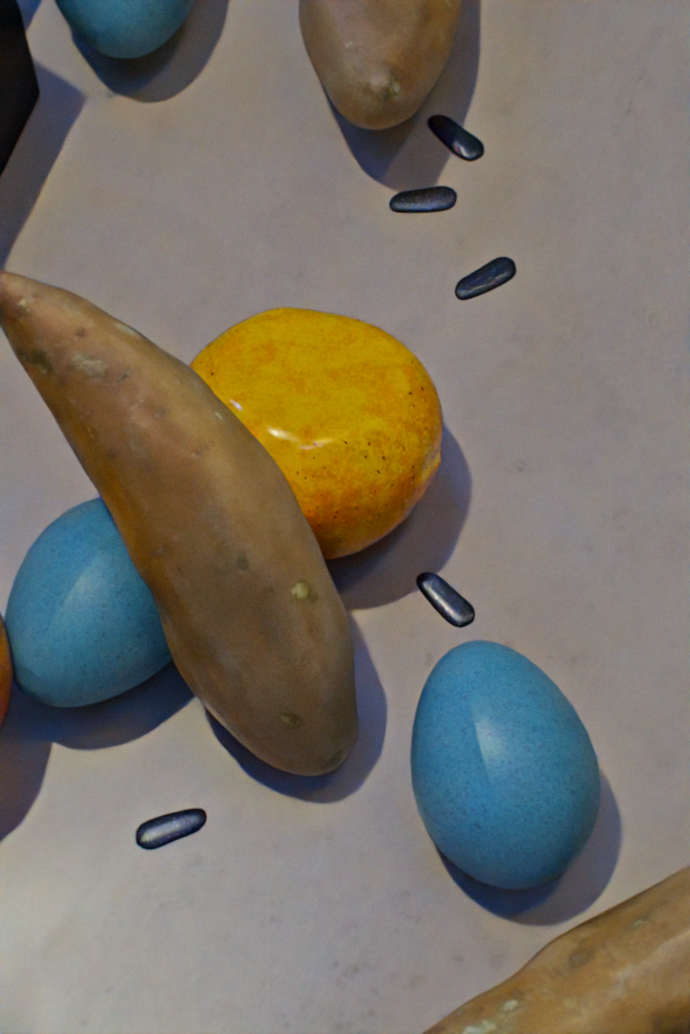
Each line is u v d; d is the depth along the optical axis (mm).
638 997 835
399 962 897
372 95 953
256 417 890
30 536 956
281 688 867
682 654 935
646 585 944
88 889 908
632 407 969
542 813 860
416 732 881
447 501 957
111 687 898
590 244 994
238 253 995
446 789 866
